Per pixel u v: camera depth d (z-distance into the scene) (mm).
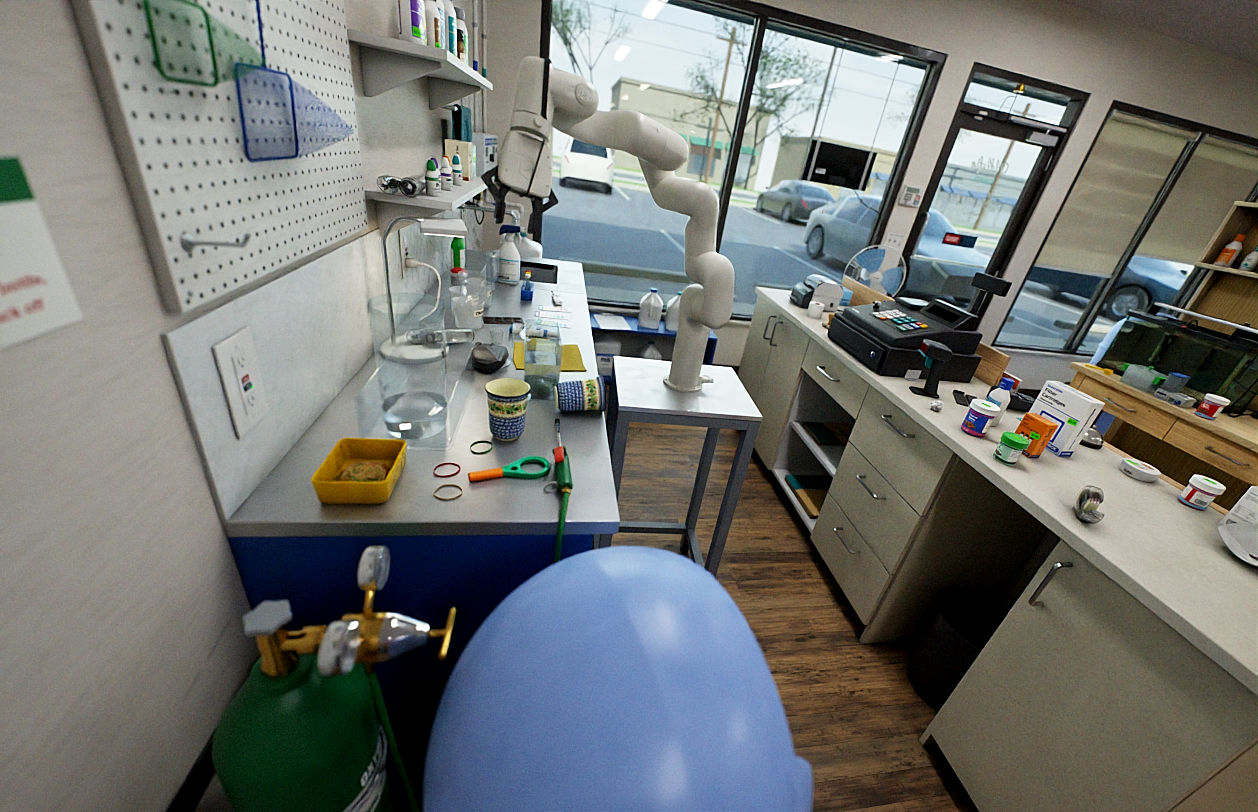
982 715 1280
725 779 425
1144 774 938
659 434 2904
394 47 1049
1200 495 1237
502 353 1336
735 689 473
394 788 1122
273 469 835
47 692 476
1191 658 881
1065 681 1086
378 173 1259
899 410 1647
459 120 1963
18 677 448
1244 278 2392
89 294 494
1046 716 1122
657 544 2082
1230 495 2396
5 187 410
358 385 1126
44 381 455
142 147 525
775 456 2549
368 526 770
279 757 597
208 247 634
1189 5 2790
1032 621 1166
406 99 1447
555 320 1742
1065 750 1078
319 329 972
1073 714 1066
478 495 860
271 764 594
